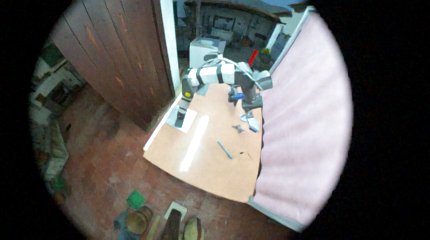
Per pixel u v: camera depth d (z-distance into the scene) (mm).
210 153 607
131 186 995
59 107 1486
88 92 2137
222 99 883
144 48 724
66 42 187
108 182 965
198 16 1702
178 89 2058
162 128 708
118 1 284
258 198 379
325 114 186
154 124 1569
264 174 462
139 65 780
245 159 573
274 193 294
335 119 132
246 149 613
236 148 621
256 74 250
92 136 1361
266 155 516
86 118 1590
